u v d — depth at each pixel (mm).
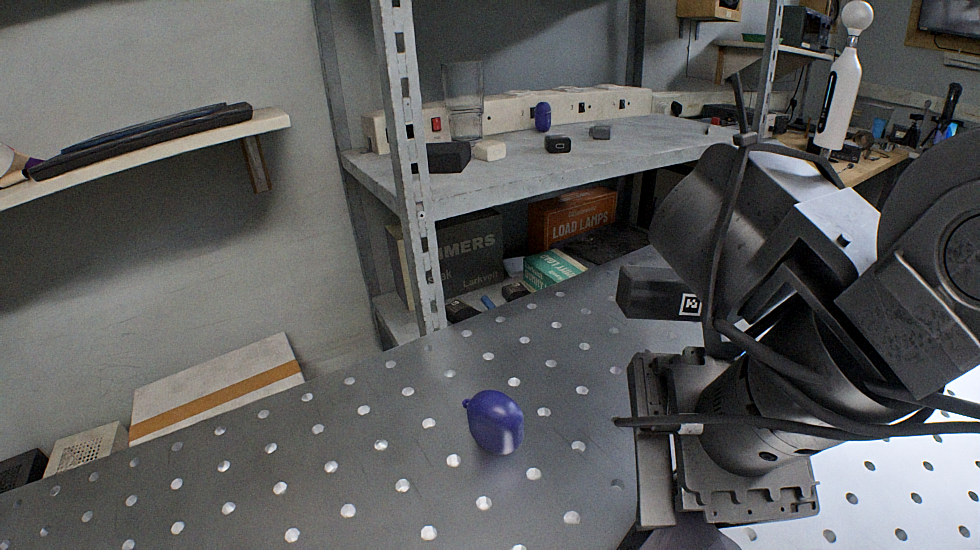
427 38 827
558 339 479
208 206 763
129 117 610
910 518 229
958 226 60
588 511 294
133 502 305
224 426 381
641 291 226
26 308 627
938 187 66
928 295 66
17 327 628
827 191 122
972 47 1246
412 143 458
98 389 779
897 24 1539
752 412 148
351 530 289
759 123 809
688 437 190
